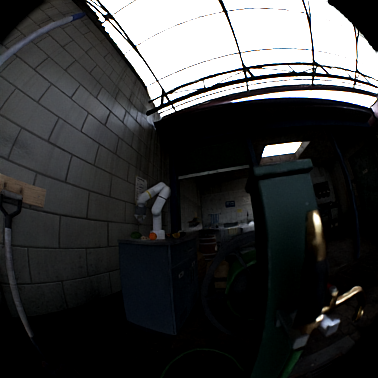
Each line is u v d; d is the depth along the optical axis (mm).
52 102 505
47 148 524
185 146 2255
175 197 2008
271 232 149
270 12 467
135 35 985
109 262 858
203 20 820
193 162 2160
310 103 1237
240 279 319
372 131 833
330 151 2383
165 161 2194
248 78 1160
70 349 221
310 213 97
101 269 769
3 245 209
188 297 986
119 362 311
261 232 175
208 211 4266
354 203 977
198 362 383
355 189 1793
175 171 2169
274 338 91
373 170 1047
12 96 215
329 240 2210
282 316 93
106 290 739
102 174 957
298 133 1971
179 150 2314
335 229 2292
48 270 413
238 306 292
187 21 835
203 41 1100
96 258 760
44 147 504
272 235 147
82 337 363
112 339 531
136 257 906
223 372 264
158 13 724
